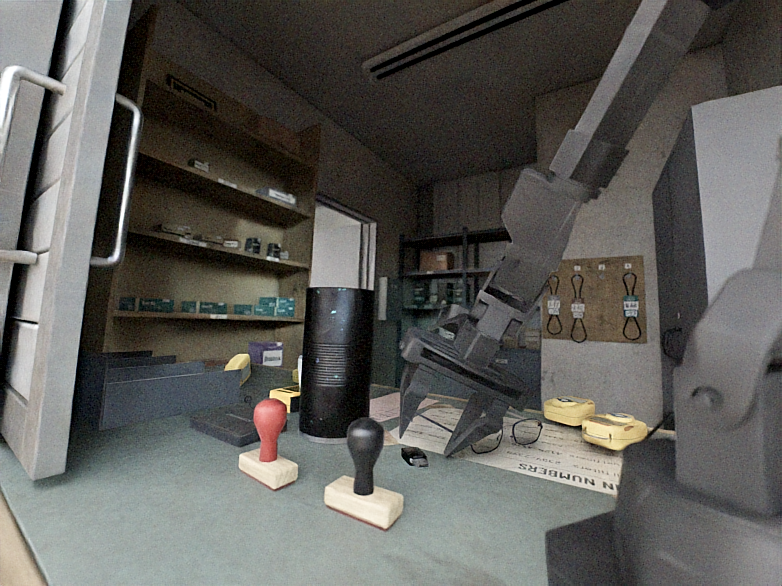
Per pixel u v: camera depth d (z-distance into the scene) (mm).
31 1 365
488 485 314
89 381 441
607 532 229
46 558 193
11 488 266
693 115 957
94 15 323
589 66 1939
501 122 2558
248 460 313
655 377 1721
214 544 217
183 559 201
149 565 194
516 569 205
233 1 1608
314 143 2089
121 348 1384
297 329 1980
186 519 242
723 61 1697
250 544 219
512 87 2161
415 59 1878
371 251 3121
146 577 185
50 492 264
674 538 144
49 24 379
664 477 164
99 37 303
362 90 2257
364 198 2976
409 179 3706
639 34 215
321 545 222
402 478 324
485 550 222
